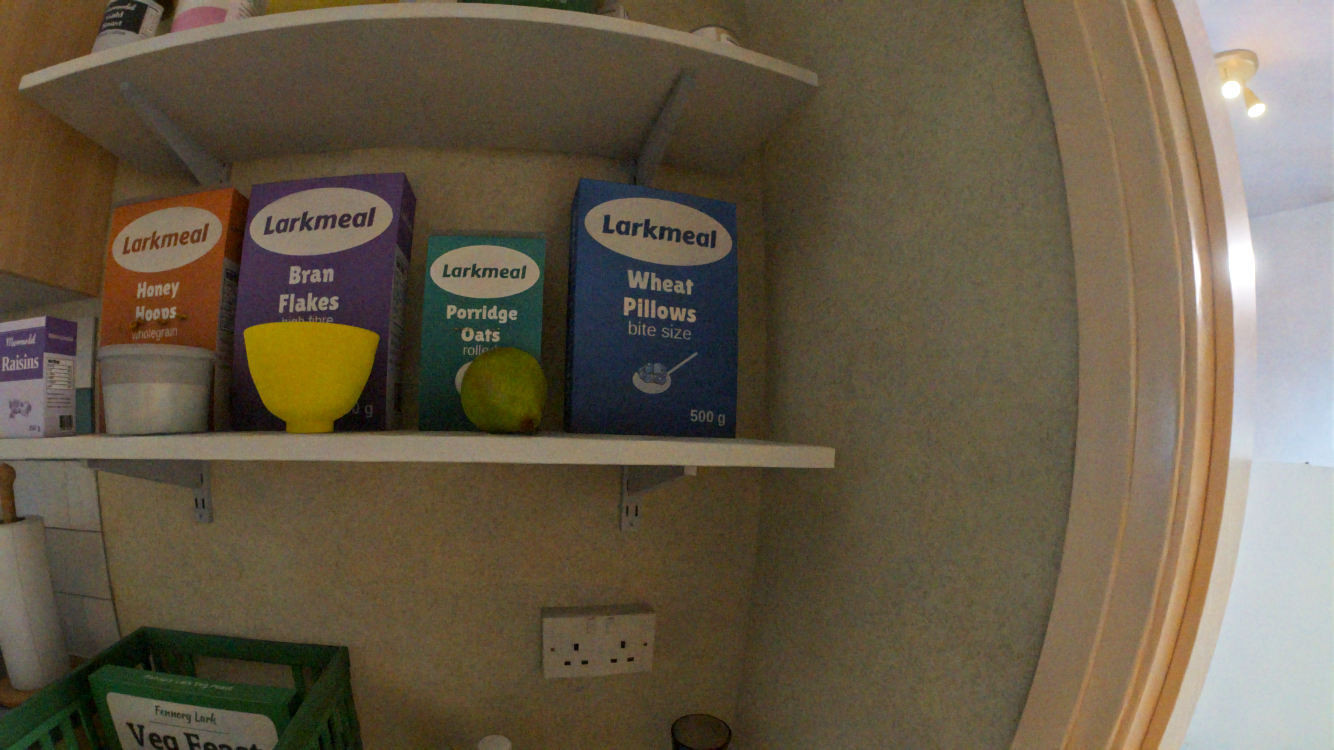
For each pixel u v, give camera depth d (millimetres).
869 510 400
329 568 522
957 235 276
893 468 369
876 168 353
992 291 252
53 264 328
